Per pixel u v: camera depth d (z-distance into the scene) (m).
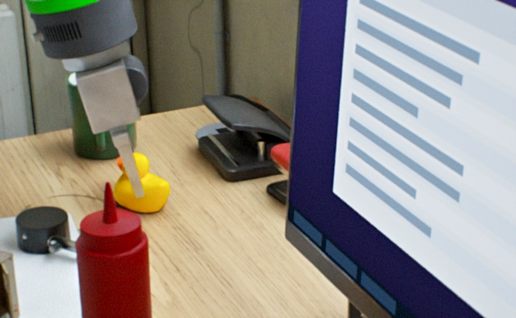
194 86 1.927
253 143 1.403
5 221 1.269
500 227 0.695
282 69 1.583
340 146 0.871
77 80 1.182
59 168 1.400
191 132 1.494
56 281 1.146
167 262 1.182
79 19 1.159
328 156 0.891
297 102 0.930
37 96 2.068
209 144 1.417
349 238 0.876
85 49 1.172
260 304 1.103
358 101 0.837
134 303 0.883
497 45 0.676
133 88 1.222
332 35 0.861
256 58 1.660
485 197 0.706
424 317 0.789
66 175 1.381
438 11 0.728
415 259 0.791
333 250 0.903
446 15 0.720
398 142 0.793
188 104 1.972
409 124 0.777
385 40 0.792
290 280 1.143
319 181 0.911
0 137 1.976
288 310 1.092
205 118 1.537
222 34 1.735
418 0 0.748
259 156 1.367
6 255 1.049
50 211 1.220
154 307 1.102
